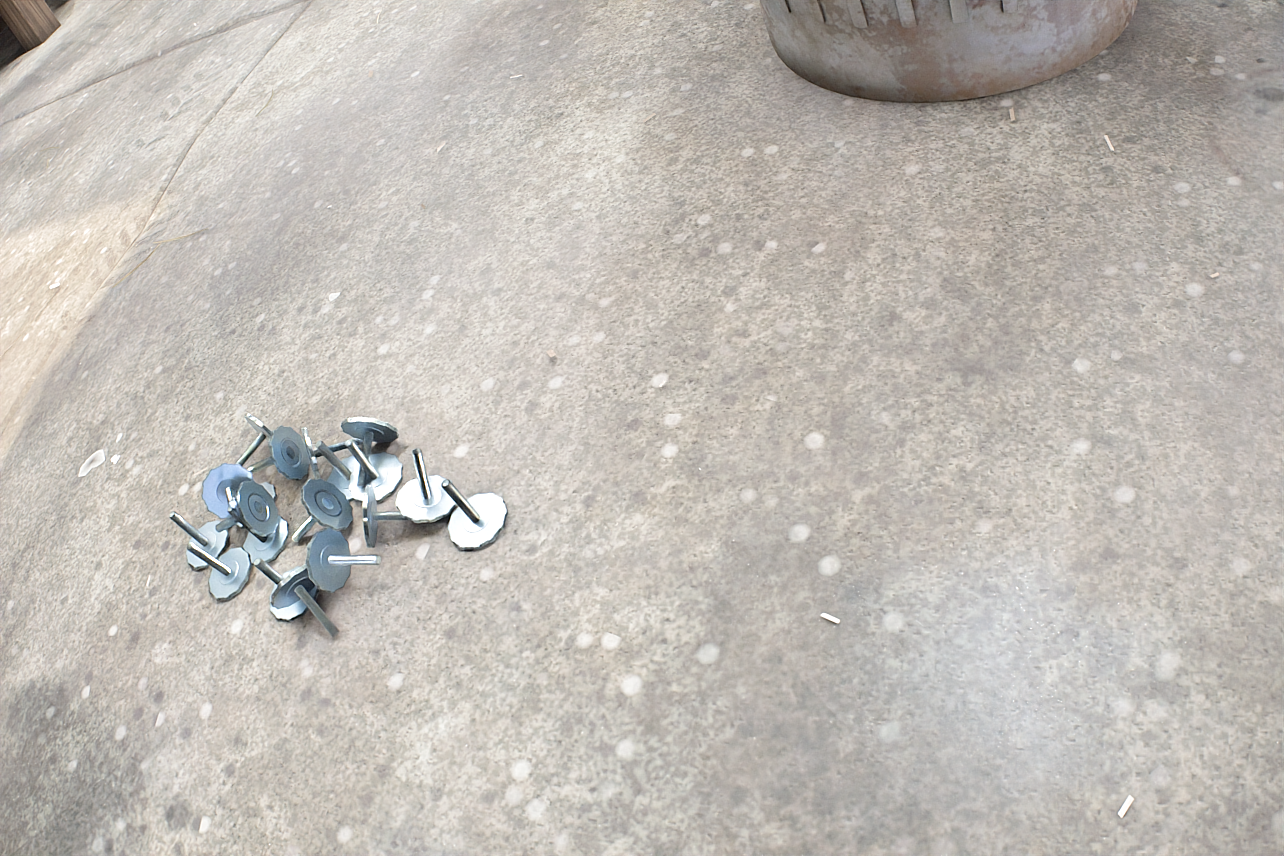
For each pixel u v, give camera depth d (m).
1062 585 0.423
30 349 0.915
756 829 0.400
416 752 0.475
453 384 0.640
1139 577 0.412
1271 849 0.319
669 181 0.702
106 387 0.801
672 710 0.448
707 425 0.549
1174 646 0.387
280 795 0.482
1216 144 0.558
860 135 0.668
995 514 0.457
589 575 0.511
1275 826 0.324
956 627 0.428
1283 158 0.532
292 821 0.469
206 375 0.751
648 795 0.425
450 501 0.568
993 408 0.494
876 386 0.528
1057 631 0.411
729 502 0.512
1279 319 0.466
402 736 0.483
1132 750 0.366
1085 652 0.400
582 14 0.929
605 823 0.422
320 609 0.540
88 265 0.984
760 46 0.784
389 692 0.503
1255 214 0.514
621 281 0.649
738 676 0.449
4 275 1.083
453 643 0.511
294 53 1.150
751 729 0.430
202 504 0.651
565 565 0.520
